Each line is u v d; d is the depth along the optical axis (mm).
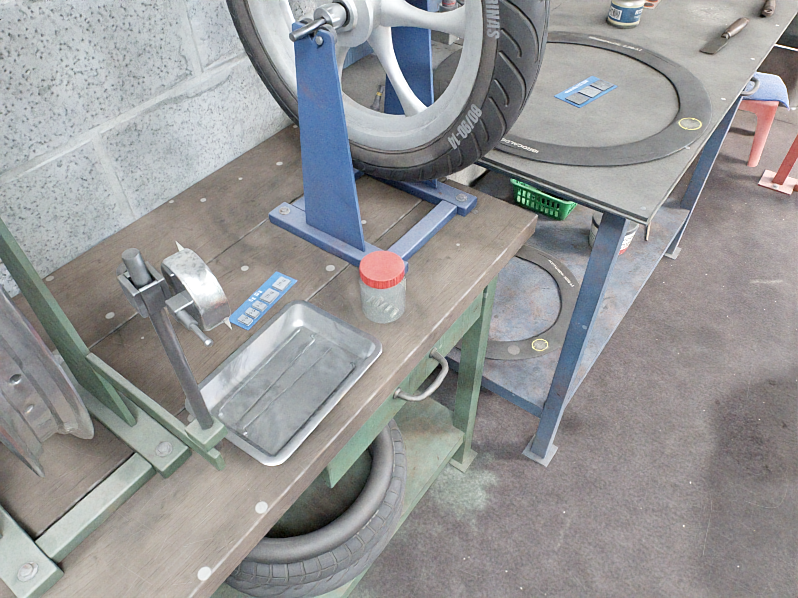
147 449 694
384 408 926
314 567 1111
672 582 1363
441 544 1430
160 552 633
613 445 1603
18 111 794
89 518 639
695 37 1355
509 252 970
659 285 2009
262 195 1059
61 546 619
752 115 2745
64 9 785
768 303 1945
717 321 1896
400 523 1331
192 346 825
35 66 787
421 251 951
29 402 405
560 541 1430
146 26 887
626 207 939
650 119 1117
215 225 1004
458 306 881
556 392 1371
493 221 999
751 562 1390
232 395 760
